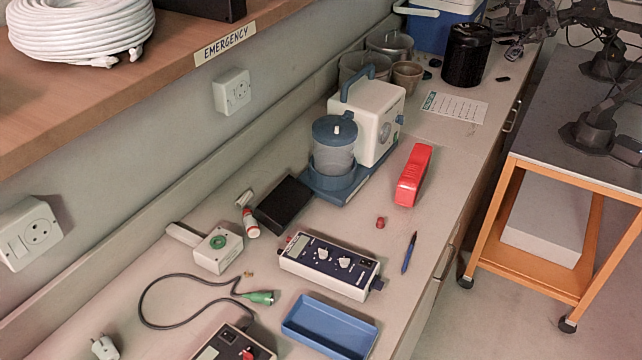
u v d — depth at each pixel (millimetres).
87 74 513
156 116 941
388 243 1062
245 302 929
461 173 1267
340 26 1553
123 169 910
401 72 1588
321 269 948
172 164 1036
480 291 2052
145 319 893
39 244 749
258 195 1177
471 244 2268
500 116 1502
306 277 972
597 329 1915
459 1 1678
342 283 924
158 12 662
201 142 1102
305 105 1478
